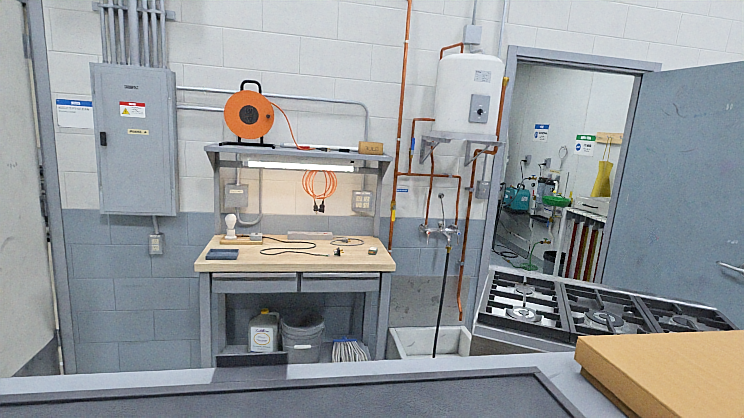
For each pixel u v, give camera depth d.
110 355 2.403
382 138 2.424
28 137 2.015
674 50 2.660
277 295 2.516
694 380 0.326
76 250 2.240
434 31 2.344
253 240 2.178
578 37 2.516
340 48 2.268
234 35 2.154
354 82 2.323
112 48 2.012
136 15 2.001
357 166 2.184
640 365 0.342
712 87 2.208
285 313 2.552
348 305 2.622
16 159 1.931
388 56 2.326
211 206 2.324
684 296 2.333
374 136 2.412
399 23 2.298
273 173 2.349
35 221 2.088
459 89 2.057
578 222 3.496
